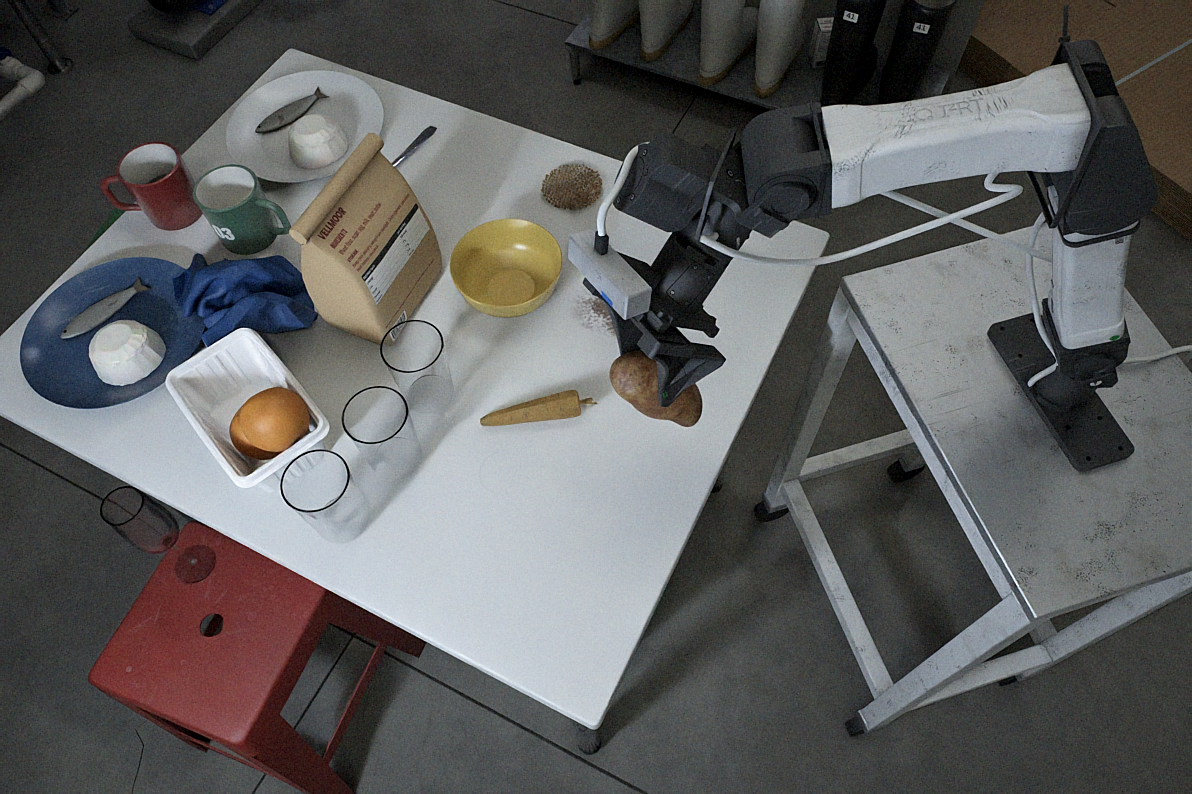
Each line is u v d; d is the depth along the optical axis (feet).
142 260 3.727
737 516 5.713
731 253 2.369
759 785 4.894
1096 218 2.219
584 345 3.519
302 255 3.167
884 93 6.595
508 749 5.030
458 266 3.566
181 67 8.141
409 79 7.961
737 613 5.390
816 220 6.969
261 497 3.221
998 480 3.090
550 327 3.569
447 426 3.349
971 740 4.980
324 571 3.069
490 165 4.041
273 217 3.801
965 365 3.335
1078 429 3.146
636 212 2.273
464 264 3.613
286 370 3.207
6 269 6.965
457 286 3.439
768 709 5.098
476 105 7.761
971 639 3.317
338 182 3.077
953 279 3.542
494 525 3.137
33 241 7.107
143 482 3.267
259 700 3.777
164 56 8.228
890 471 5.695
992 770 4.897
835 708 5.090
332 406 3.410
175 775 5.014
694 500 3.163
